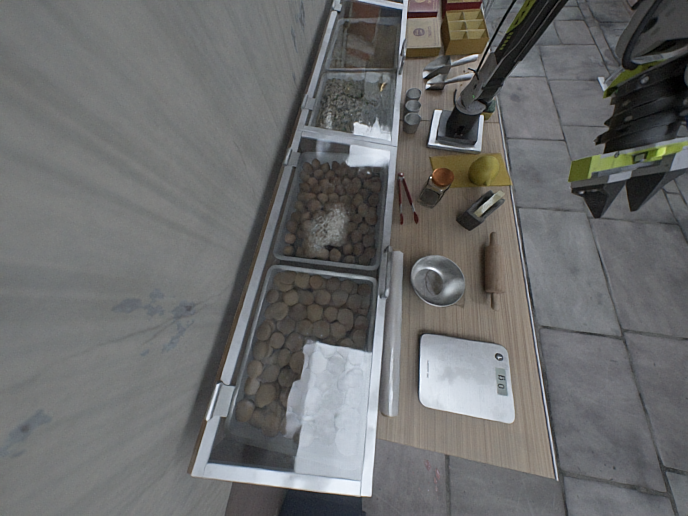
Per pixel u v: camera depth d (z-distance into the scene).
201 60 0.231
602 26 1.967
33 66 0.121
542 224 1.328
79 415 0.162
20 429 0.133
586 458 0.926
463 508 0.902
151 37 0.180
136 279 0.191
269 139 0.398
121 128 0.166
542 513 0.877
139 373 0.204
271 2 0.350
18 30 0.115
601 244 1.252
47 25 0.124
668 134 0.221
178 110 0.211
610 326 1.097
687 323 1.075
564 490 0.899
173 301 0.232
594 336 1.088
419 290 0.467
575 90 1.709
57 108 0.132
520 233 1.321
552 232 1.304
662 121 0.217
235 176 0.312
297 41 0.468
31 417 0.137
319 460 0.266
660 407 0.966
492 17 2.162
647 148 0.227
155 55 0.184
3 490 0.129
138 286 0.193
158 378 0.225
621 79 0.241
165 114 0.199
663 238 1.234
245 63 0.304
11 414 0.128
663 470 0.896
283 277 0.361
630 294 1.144
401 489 0.939
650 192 0.261
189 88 0.221
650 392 0.988
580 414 0.981
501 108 1.709
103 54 0.150
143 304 0.200
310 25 0.534
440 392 0.383
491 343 0.405
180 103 0.213
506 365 0.390
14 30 0.114
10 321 0.124
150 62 0.181
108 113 0.157
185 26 0.208
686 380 0.993
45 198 0.132
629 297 1.140
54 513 0.154
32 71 0.121
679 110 0.210
